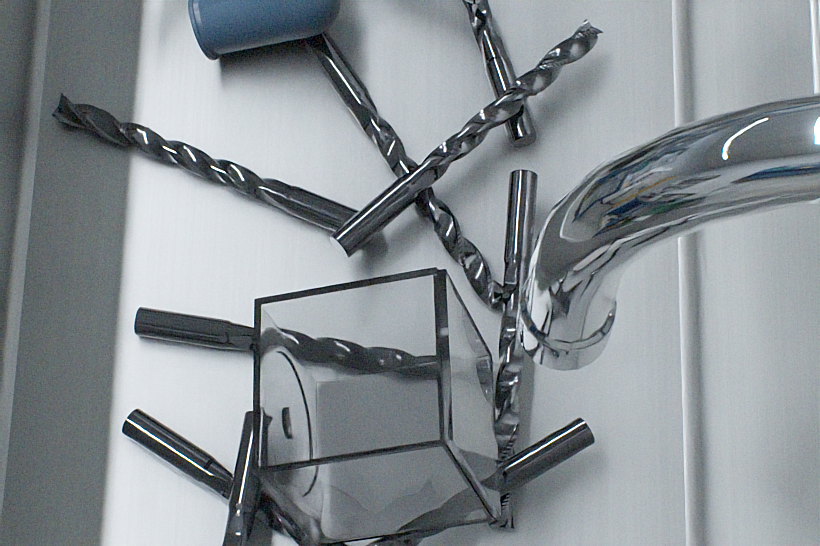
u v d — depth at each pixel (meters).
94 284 0.886
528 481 0.832
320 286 0.884
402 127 0.911
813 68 0.714
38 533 0.846
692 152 0.431
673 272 0.885
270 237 0.893
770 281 0.755
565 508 0.848
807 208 0.711
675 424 0.861
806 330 0.703
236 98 0.917
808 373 0.698
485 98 0.916
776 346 0.742
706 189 0.430
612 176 0.448
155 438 0.848
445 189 0.900
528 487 0.852
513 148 0.907
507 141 0.908
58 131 0.912
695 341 0.870
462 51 0.924
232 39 0.899
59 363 0.873
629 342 0.874
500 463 0.834
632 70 0.920
